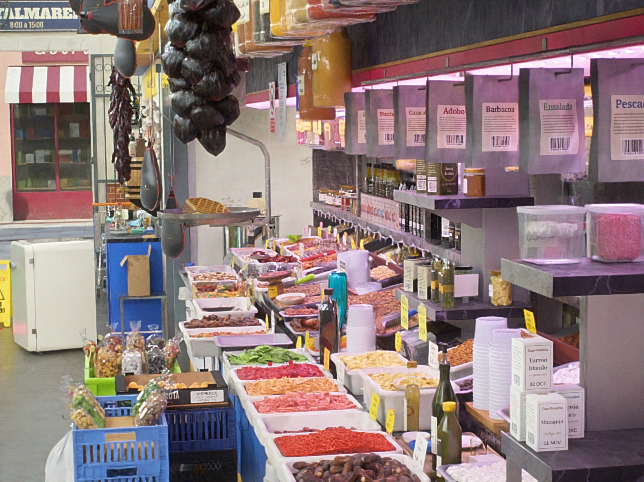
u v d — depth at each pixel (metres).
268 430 3.972
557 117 2.496
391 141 3.937
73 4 5.322
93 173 15.983
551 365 2.390
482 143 2.851
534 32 2.862
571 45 2.444
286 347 5.380
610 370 2.459
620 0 2.396
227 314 6.117
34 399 8.498
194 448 4.597
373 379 4.103
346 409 4.069
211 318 6.009
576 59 2.783
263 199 9.952
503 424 3.635
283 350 4.991
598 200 4.602
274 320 5.484
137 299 10.522
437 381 3.946
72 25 15.745
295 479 3.312
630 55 2.542
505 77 2.866
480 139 2.848
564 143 2.508
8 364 9.770
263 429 3.805
